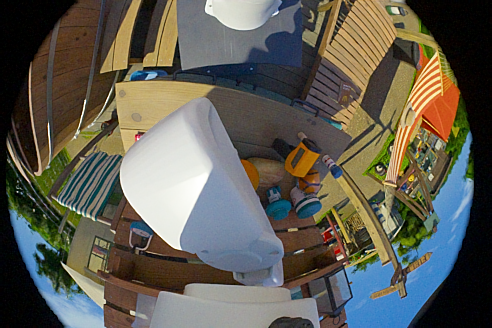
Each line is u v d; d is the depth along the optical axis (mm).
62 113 232
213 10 151
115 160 567
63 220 750
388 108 1119
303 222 579
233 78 955
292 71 931
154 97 262
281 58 273
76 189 340
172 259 438
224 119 336
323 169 517
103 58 321
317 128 379
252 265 80
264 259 79
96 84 432
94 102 529
